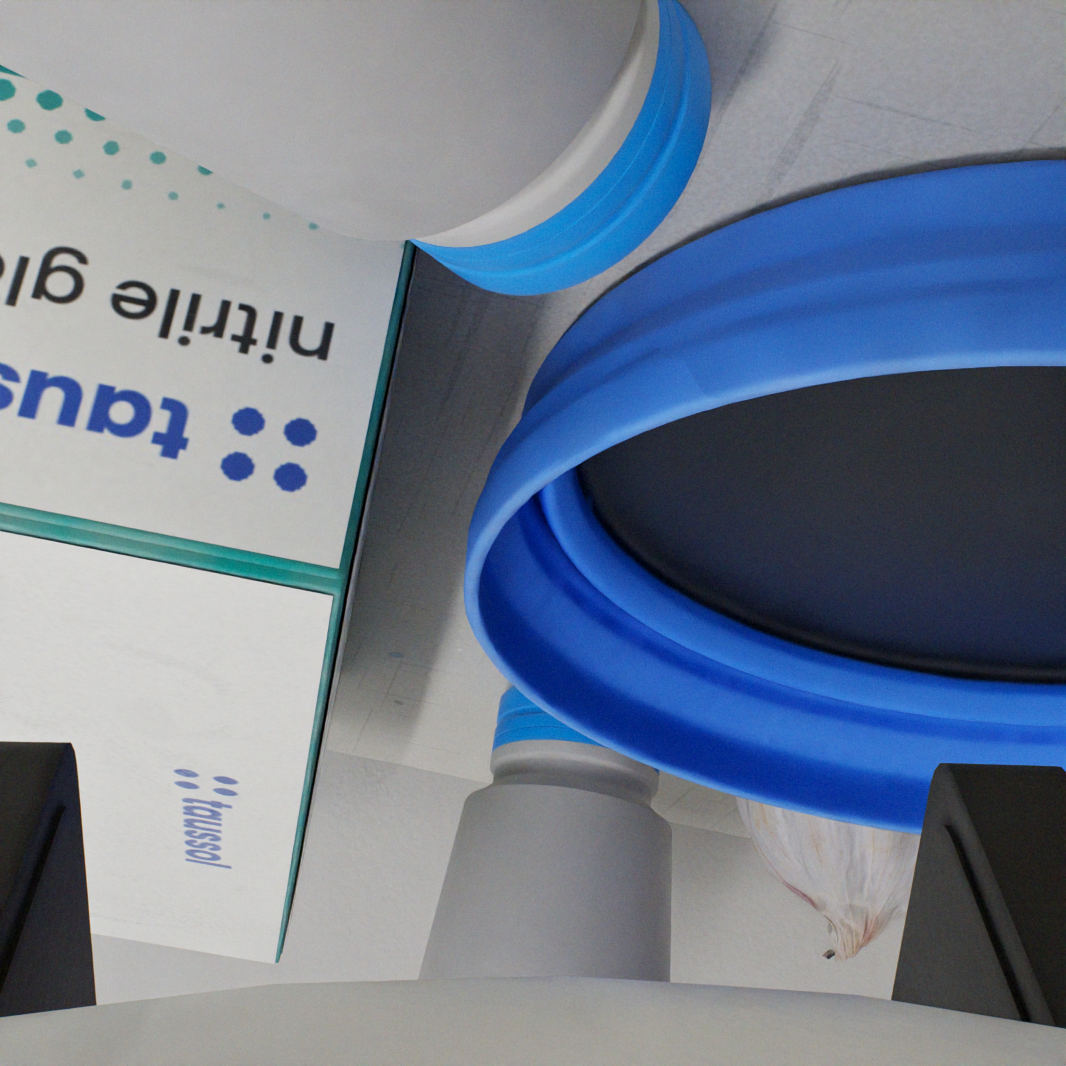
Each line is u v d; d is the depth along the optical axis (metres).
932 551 0.307
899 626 0.342
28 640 0.226
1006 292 0.203
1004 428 0.268
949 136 0.219
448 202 0.166
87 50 0.135
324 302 0.212
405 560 0.355
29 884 0.055
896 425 0.272
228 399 0.205
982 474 0.280
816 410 0.272
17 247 0.209
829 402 0.269
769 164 0.228
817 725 0.358
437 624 0.383
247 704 0.237
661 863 0.381
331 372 0.209
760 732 0.355
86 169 0.214
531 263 0.188
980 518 0.293
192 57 0.137
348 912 0.477
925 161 0.224
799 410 0.273
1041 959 0.053
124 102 0.145
